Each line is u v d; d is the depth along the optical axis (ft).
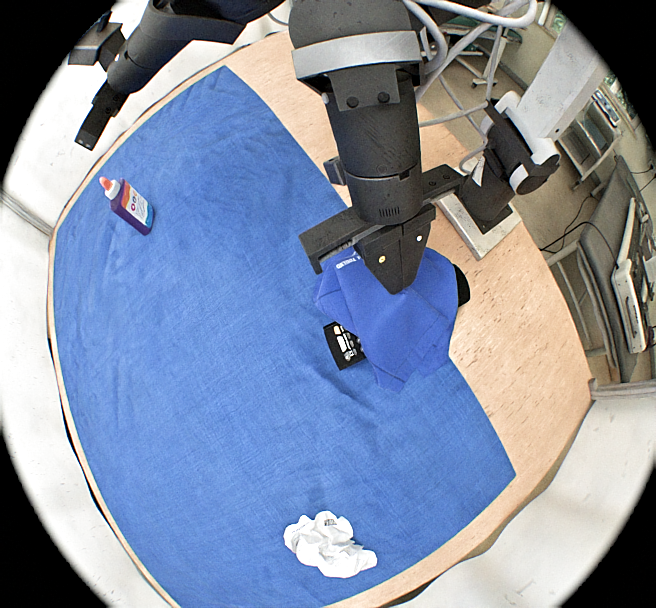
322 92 0.404
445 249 1.152
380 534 0.911
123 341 1.110
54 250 1.313
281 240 1.179
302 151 1.277
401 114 0.387
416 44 0.235
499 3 2.698
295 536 0.910
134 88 0.365
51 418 0.862
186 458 0.998
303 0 0.199
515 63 4.487
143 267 1.189
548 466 0.909
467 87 4.843
